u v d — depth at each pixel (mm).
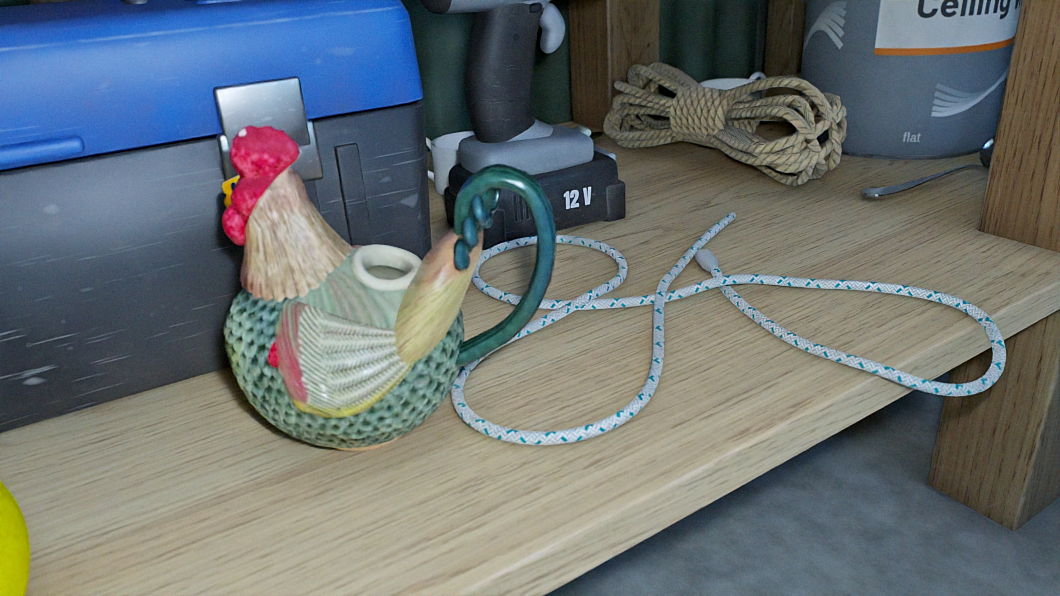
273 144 305
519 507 306
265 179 310
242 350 317
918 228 543
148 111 352
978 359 559
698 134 690
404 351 304
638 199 634
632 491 311
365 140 407
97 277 367
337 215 415
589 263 521
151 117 353
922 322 422
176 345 399
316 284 314
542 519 299
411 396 317
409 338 302
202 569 285
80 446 361
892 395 390
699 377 384
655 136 739
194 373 410
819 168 611
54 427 377
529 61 540
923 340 404
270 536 299
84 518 315
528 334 435
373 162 414
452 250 301
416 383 316
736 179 667
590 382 386
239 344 318
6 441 369
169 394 399
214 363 413
